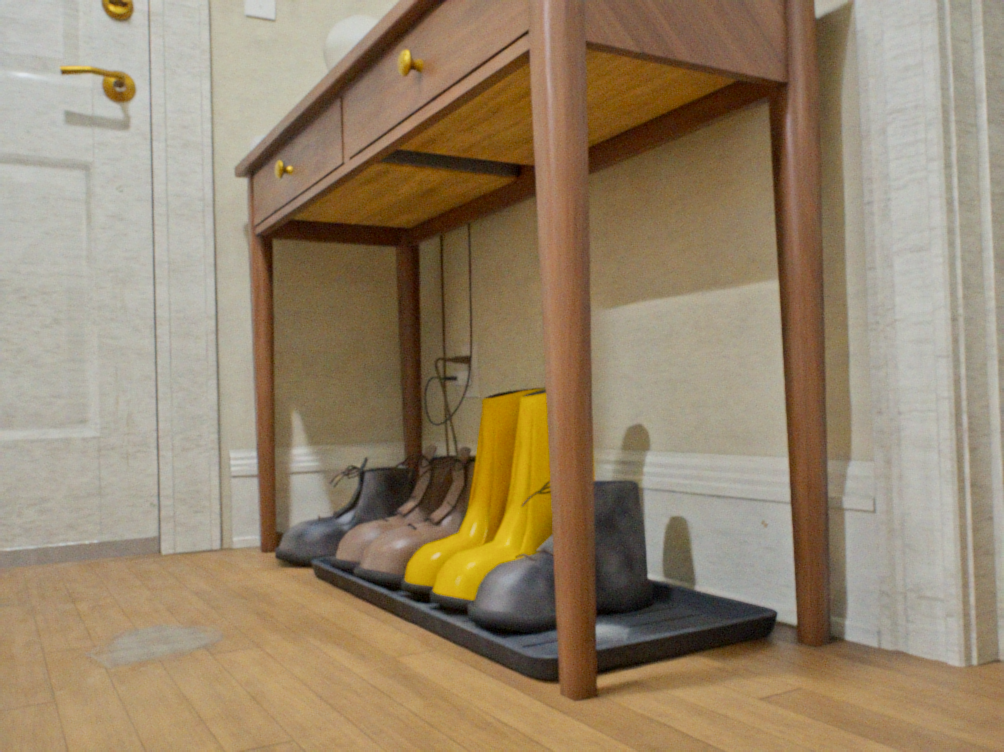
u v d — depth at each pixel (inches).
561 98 34.78
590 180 60.55
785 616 45.18
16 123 69.71
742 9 40.02
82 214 72.22
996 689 34.26
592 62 41.44
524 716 32.99
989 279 38.16
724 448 49.97
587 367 35.08
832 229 43.39
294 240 75.79
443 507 58.69
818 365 41.39
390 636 45.15
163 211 74.82
